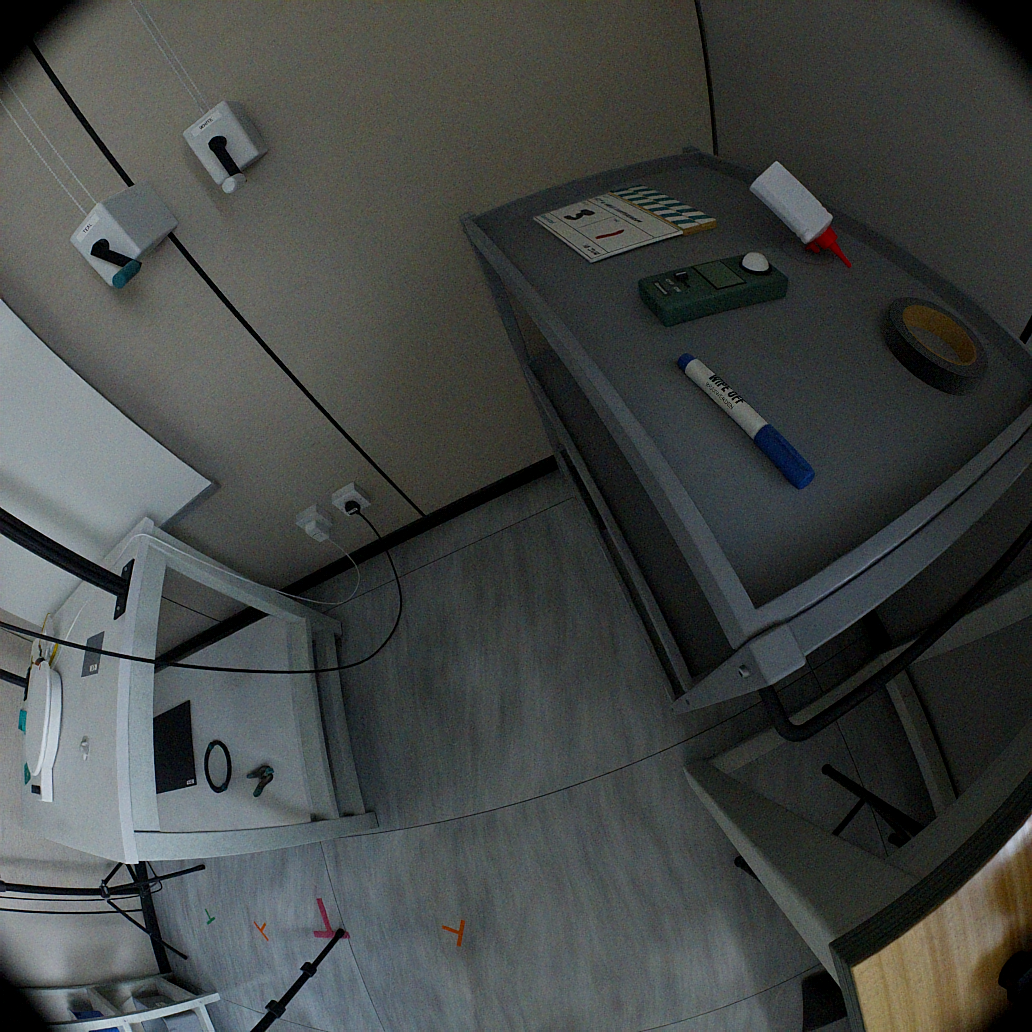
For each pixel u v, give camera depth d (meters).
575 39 0.370
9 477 0.460
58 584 0.758
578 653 1.018
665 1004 0.504
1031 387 0.176
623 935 0.641
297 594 1.387
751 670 0.180
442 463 1.130
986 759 0.383
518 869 0.791
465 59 0.375
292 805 0.798
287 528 1.115
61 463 0.534
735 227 0.383
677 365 0.302
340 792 0.908
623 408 0.265
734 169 0.445
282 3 0.201
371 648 1.198
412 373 0.865
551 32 0.355
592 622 1.046
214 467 0.843
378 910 0.794
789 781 0.709
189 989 0.626
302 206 0.498
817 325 0.281
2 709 0.672
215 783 0.879
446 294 0.738
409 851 0.871
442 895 0.791
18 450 0.442
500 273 0.450
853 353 0.257
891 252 0.285
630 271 0.382
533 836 0.826
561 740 0.926
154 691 1.129
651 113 0.504
